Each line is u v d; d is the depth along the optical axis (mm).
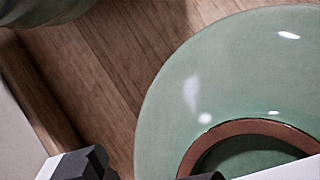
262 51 147
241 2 220
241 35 152
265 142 146
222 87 153
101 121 282
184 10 238
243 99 148
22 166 261
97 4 268
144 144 181
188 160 157
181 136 164
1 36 300
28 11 214
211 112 155
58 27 288
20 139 271
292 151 142
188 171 158
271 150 145
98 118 283
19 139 271
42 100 292
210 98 156
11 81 288
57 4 220
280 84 142
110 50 269
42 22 232
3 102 278
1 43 297
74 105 292
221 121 151
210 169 159
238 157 152
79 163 116
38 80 299
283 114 140
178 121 165
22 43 309
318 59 138
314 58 138
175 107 167
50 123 285
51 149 278
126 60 264
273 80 144
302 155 140
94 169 120
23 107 286
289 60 142
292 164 66
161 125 172
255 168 149
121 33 262
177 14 240
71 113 295
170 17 243
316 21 141
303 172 62
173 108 167
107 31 267
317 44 139
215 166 157
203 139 152
